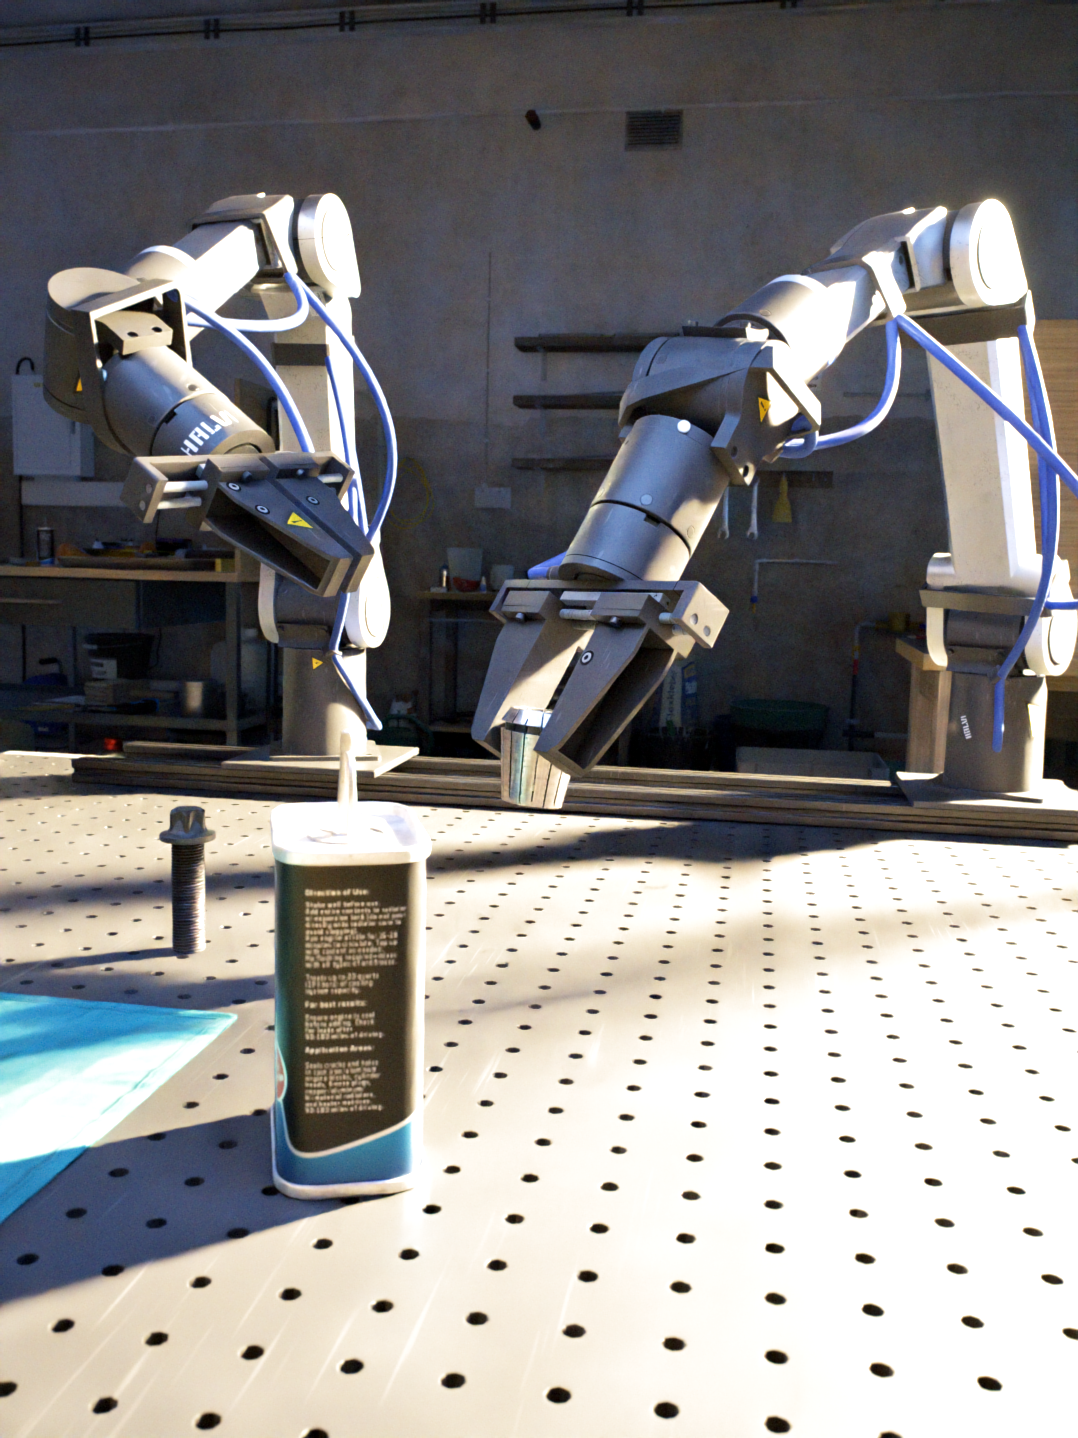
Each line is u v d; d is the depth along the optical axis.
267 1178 0.394
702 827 0.935
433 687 5.720
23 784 1.036
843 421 5.259
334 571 0.654
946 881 0.791
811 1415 0.290
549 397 5.305
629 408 0.660
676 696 5.172
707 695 5.496
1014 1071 0.493
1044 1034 0.533
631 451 0.640
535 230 5.402
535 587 0.666
